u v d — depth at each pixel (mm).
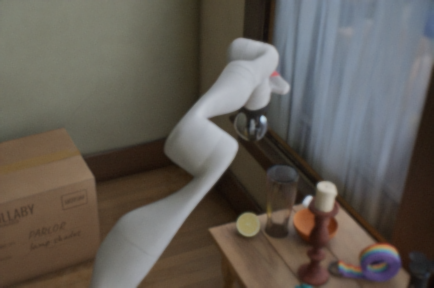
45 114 2619
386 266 1460
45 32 2435
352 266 1505
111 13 2491
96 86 2636
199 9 2621
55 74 2541
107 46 2559
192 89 2817
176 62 2714
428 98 1376
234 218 2620
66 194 2221
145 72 2685
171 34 2635
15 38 2405
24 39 2419
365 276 1480
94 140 2772
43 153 2394
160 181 2874
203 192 977
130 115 2771
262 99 1335
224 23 2407
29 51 2452
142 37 2594
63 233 2305
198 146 964
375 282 1467
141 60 2648
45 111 2612
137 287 2292
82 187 2236
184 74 2761
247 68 1146
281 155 2163
